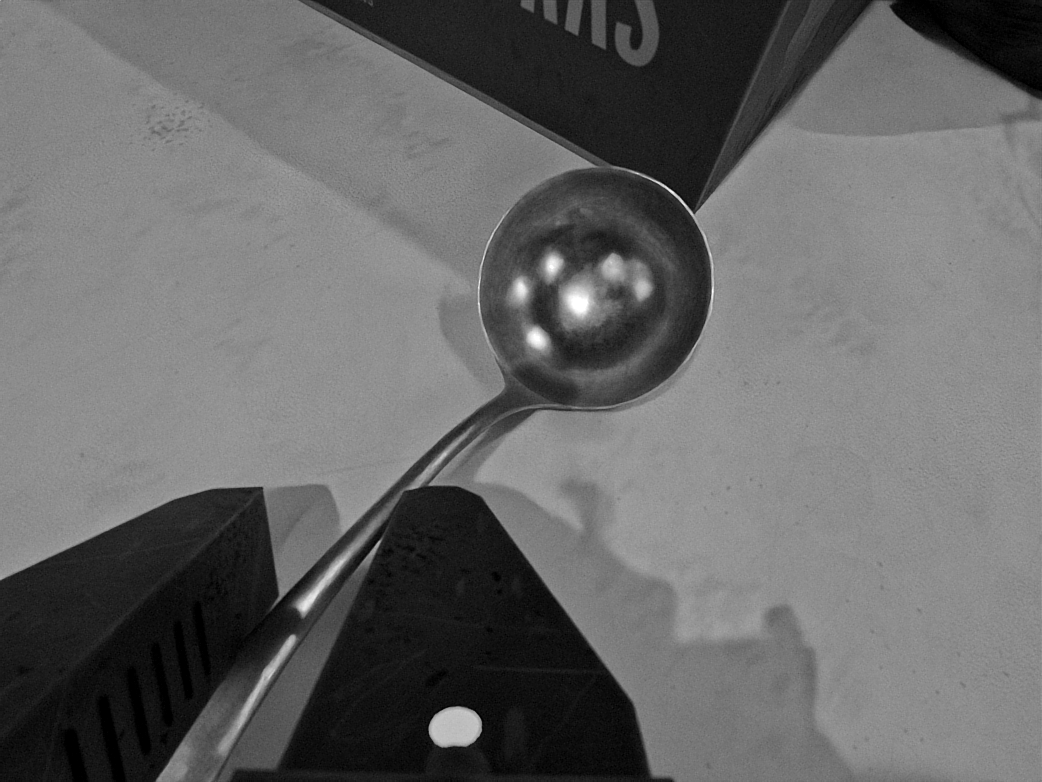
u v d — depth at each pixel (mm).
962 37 230
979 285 181
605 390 149
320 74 205
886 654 132
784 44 148
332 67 207
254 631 104
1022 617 137
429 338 161
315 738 56
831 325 171
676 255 145
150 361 152
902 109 217
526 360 156
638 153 179
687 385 159
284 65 206
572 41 164
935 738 125
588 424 152
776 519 144
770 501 146
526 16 167
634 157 181
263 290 164
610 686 63
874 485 150
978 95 224
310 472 142
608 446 150
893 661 131
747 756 121
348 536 109
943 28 238
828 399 160
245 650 103
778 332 169
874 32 237
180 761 99
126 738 74
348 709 59
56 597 79
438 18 187
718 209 188
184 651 87
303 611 104
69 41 205
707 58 145
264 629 104
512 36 175
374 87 203
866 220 190
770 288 175
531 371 154
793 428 155
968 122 216
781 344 167
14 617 75
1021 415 162
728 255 180
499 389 155
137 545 93
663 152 173
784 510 145
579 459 148
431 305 165
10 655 67
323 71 205
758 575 138
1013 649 134
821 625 134
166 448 142
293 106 197
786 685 128
